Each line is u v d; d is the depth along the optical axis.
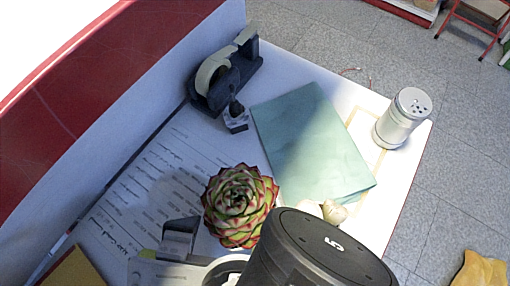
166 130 0.434
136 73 0.075
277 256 0.083
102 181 0.376
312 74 0.488
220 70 0.443
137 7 0.064
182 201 0.378
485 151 1.380
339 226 0.312
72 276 0.322
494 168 1.330
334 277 0.074
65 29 0.057
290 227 0.096
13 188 0.056
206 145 0.420
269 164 0.404
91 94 0.065
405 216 1.228
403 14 1.885
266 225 0.095
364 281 0.079
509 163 1.340
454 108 1.520
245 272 0.098
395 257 1.142
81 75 0.059
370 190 0.383
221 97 0.418
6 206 0.056
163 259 0.189
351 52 1.738
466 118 1.486
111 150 0.363
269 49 0.520
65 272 0.324
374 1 1.946
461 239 1.163
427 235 1.181
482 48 1.778
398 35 1.821
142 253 0.199
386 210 0.368
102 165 0.360
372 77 1.635
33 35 0.057
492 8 1.741
